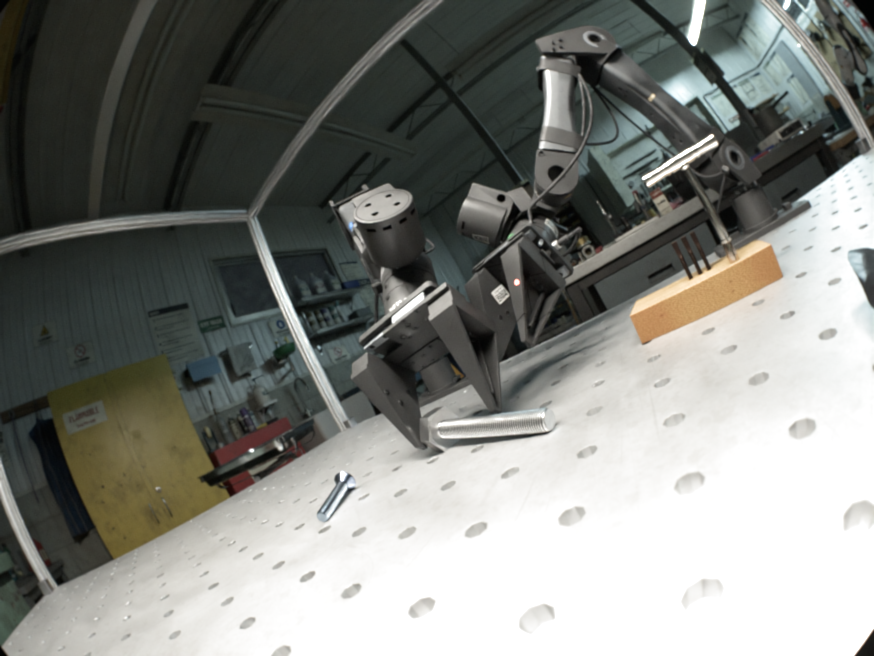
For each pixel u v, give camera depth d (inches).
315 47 68.48
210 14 39.08
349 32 68.36
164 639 3.43
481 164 186.65
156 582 7.32
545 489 5.68
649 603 2.03
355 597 4.65
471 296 13.76
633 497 3.92
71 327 53.91
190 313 88.41
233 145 88.16
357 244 15.56
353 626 3.77
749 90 95.91
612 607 2.30
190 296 90.65
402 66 92.73
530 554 4.05
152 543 14.92
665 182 152.57
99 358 59.60
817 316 3.46
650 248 38.55
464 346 9.93
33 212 41.20
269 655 3.18
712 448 3.57
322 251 148.54
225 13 41.39
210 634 3.86
